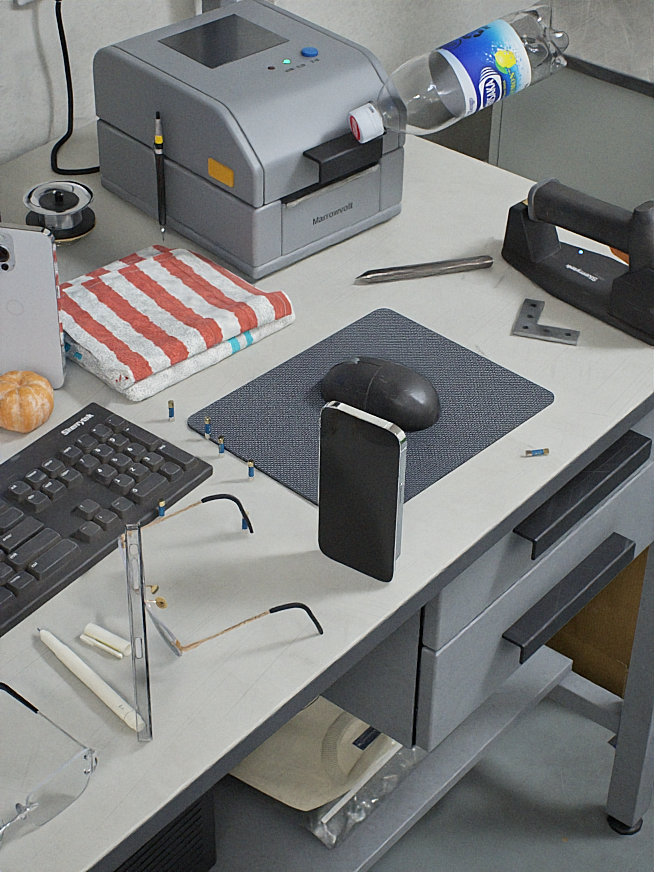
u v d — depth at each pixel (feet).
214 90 5.435
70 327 5.154
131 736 4.026
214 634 4.300
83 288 5.355
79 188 5.775
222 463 4.845
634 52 7.180
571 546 5.641
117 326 5.192
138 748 3.997
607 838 7.177
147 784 3.911
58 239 5.682
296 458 4.852
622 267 5.649
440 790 6.512
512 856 7.095
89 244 5.770
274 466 4.822
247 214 5.440
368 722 5.513
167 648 4.258
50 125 6.408
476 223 5.918
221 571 4.486
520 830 7.203
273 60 5.614
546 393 5.118
